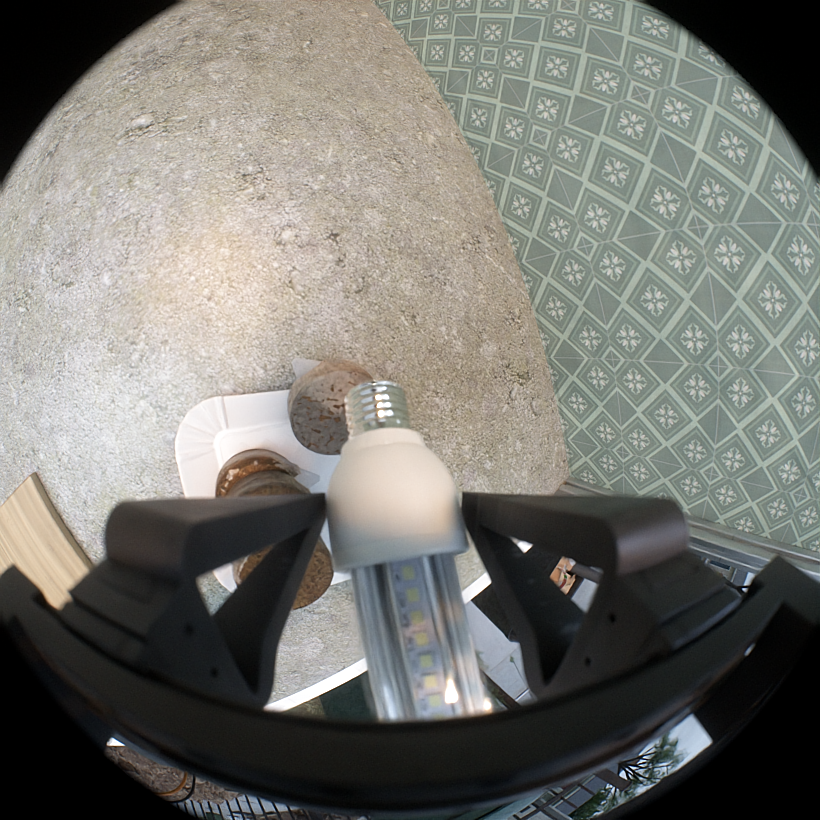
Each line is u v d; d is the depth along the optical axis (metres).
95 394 0.160
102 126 0.100
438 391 0.301
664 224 0.174
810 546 0.098
